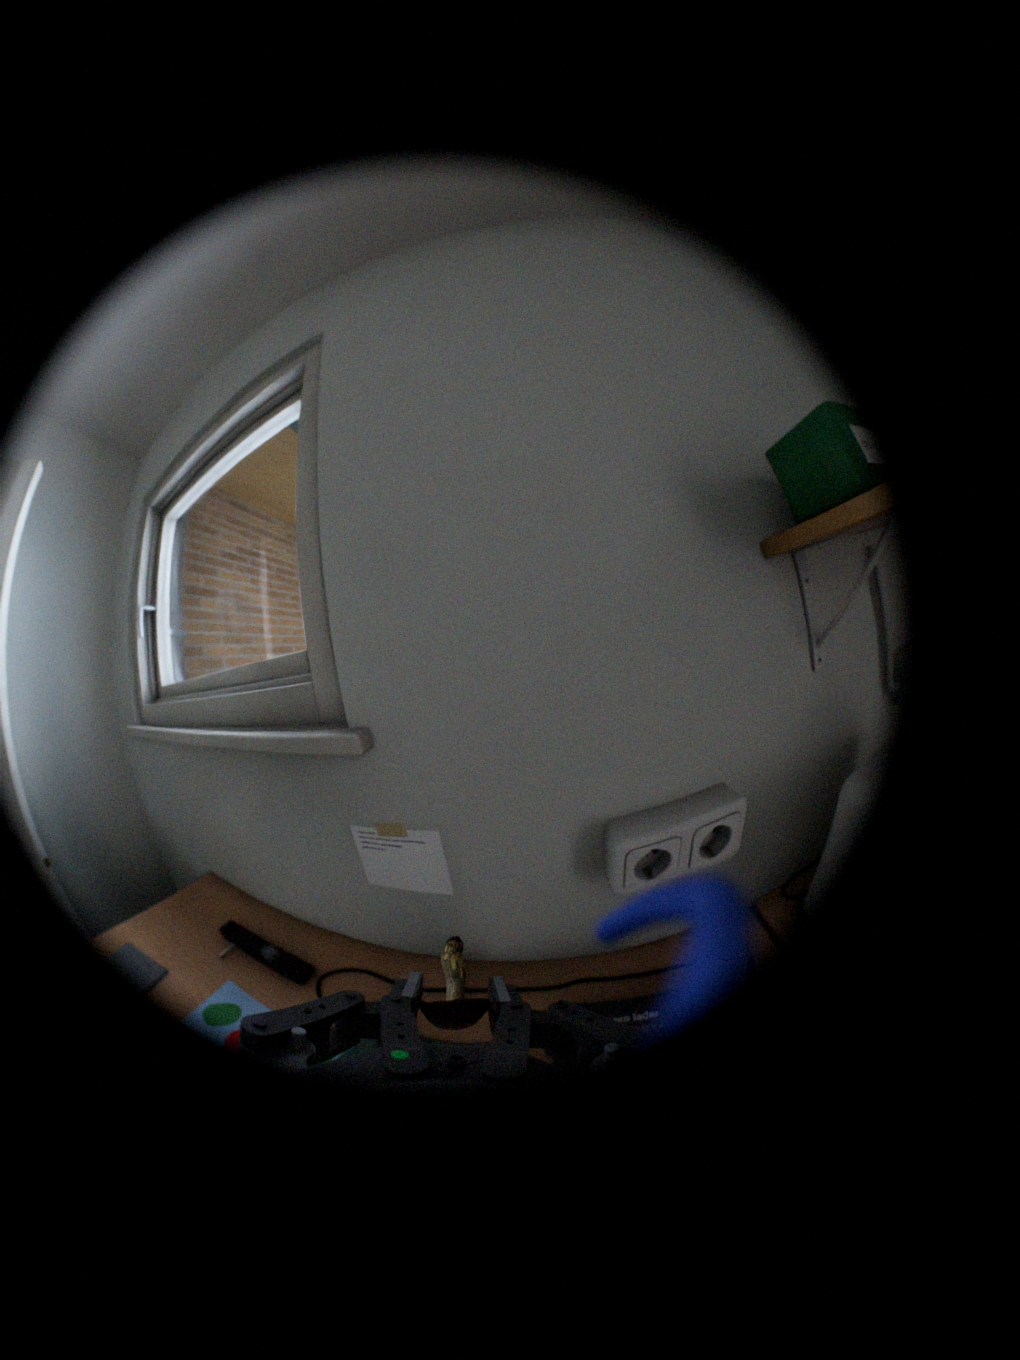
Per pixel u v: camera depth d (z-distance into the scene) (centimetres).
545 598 23.7
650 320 19.6
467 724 24.9
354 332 34.0
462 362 27.3
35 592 31.8
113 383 34.8
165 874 49.4
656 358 19.9
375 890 26.6
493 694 24.5
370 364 31.6
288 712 33.5
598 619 22.2
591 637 22.3
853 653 10.8
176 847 45.4
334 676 31.5
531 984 15.9
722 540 18.6
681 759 18.8
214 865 38.4
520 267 25.6
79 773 36.8
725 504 18.3
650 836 15.9
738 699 17.3
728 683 17.9
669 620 20.3
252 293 36.5
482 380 26.4
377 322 32.7
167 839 47.5
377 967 21.3
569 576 23.1
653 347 19.9
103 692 54.7
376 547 28.6
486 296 27.1
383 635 27.8
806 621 14.5
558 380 23.8
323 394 33.7
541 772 22.7
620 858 16.3
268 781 32.0
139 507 59.4
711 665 18.6
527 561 24.3
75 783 34.0
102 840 34.2
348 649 28.8
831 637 12.7
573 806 21.6
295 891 30.7
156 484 57.6
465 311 27.9
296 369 41.3
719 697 18.1
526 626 24.0
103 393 34.9
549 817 22.1
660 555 20.7
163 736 38.3
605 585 22.2
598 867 19.9
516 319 25.5
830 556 12.7
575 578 23.0
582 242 21.7
